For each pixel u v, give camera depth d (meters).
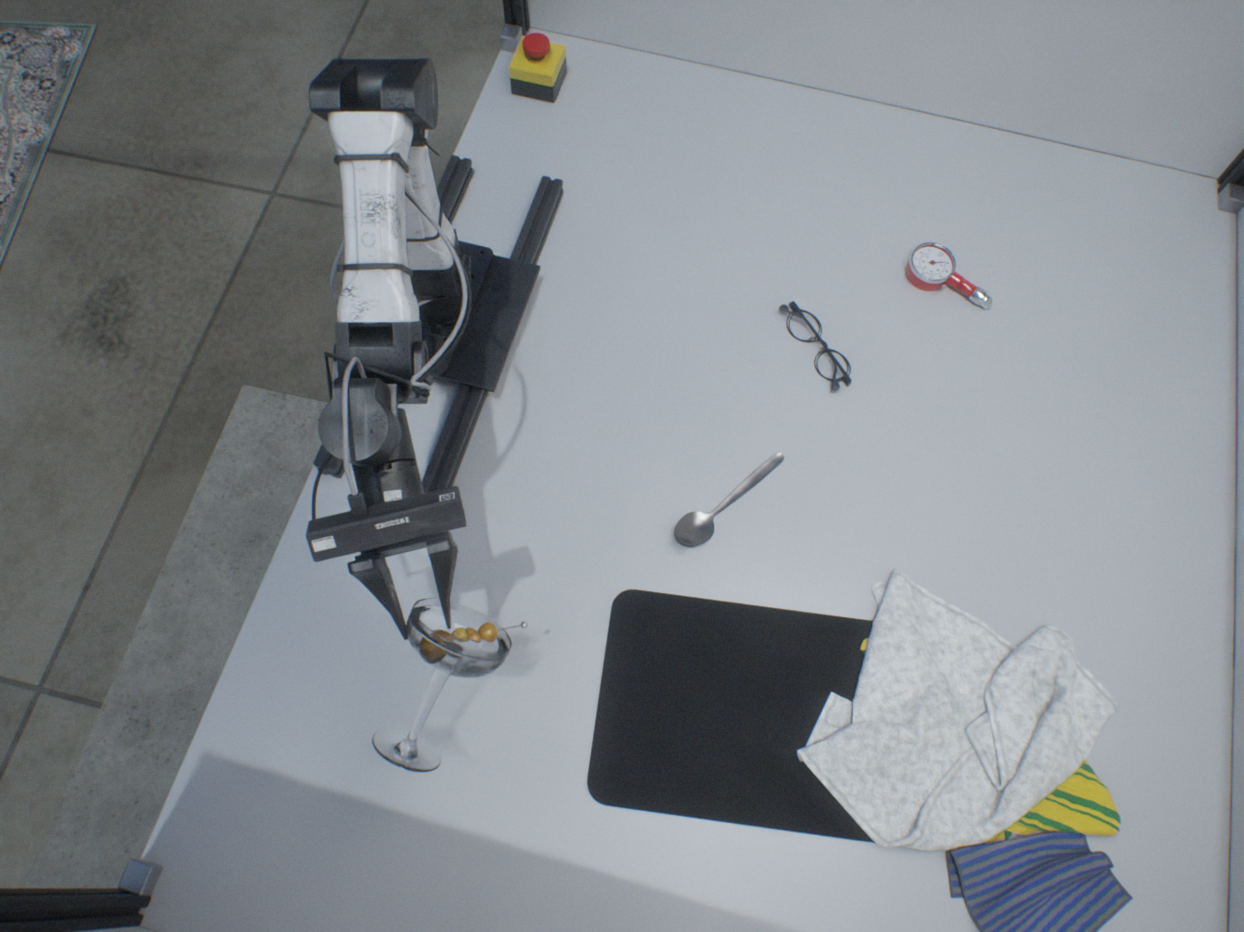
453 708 1.066
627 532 1.155
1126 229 1.354
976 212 1.361
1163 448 1.212
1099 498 1.182
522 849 1.008
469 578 1.128
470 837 1.012
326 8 2.506
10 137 2.302
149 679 1.780
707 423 1.217
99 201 2.237
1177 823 1.027
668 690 1.076
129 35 2.458
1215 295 1.310
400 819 1.018
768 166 1.389
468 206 1.351
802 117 1.429
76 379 2.042
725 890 0.994
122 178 2.266
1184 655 1.103
